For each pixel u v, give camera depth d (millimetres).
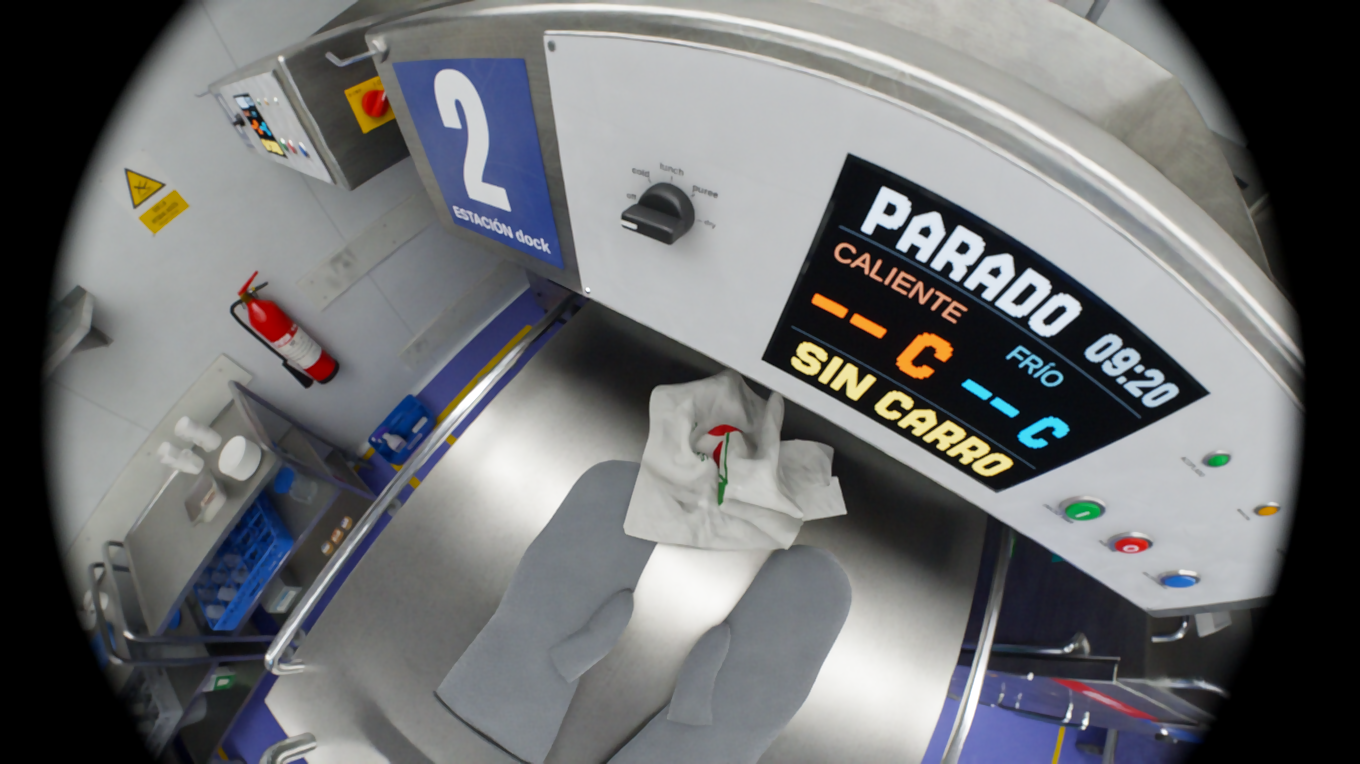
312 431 1344
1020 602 611
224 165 654
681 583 363
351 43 283
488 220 282
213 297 805
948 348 150
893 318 157
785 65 100
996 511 208
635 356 504
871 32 143
